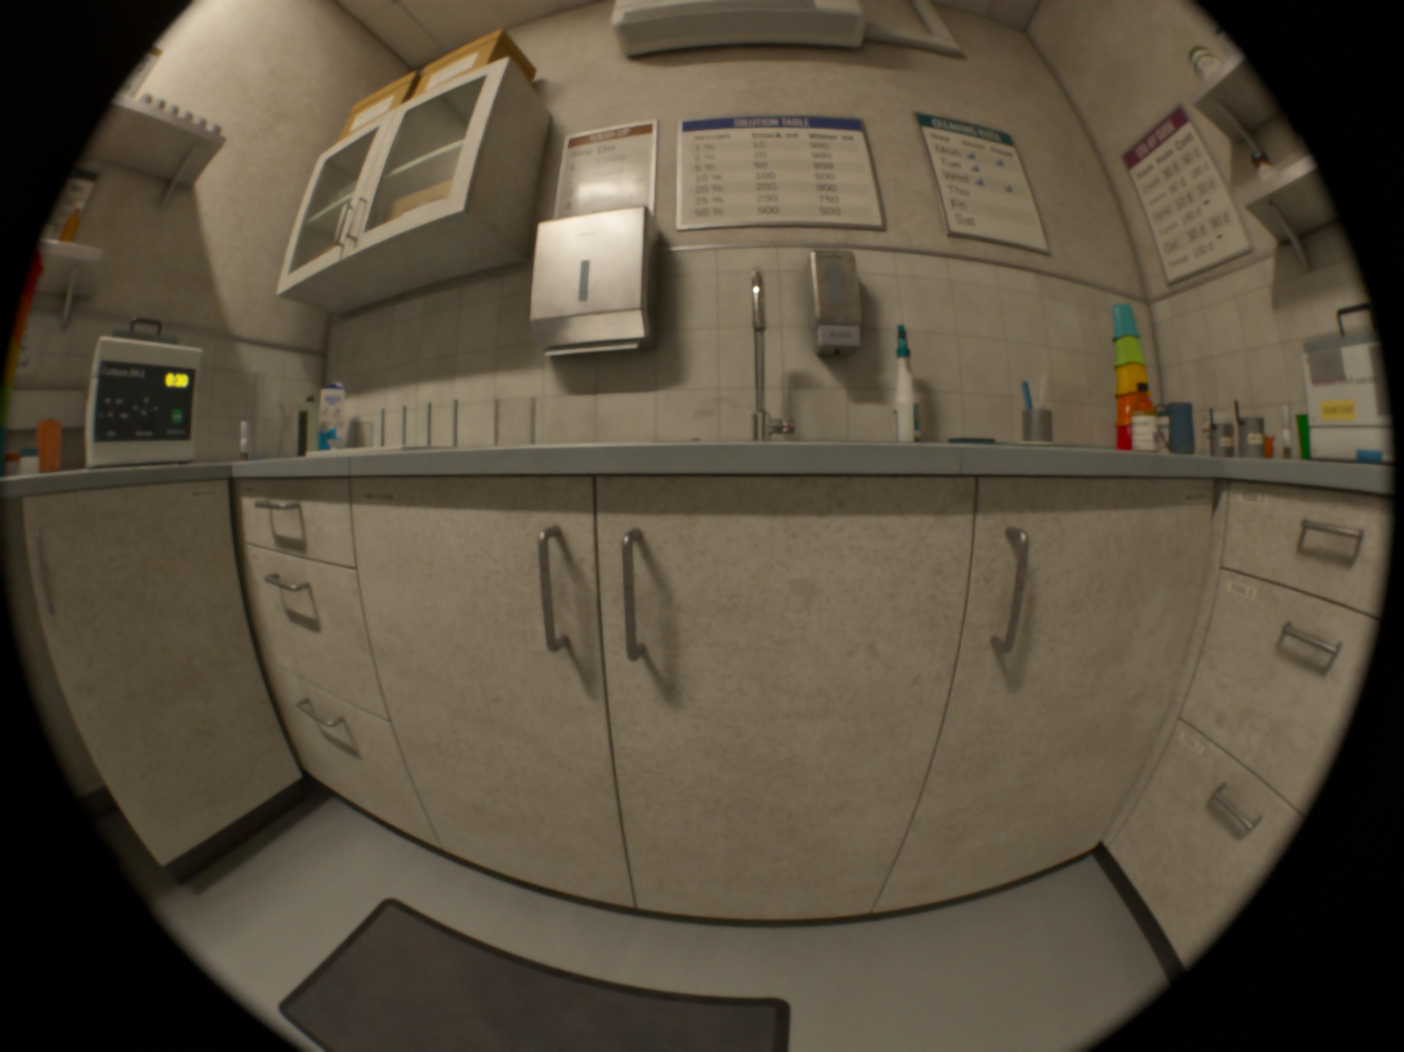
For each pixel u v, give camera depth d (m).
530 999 0.290
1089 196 0.806
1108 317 0.834
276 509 0.499
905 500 0.408
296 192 0.850
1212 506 0.338
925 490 0.404
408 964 0.275
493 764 0.499
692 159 0.987
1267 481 0.215
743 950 0.455
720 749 0.449
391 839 0.605
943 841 0.414
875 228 0.935
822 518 0.421
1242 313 0.386
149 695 0.243
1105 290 0.826
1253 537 0.237
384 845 0.577
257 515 0.560
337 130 0.902
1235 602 0.258
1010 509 0.390
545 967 0.378
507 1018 0.229
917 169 0.907
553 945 0.439
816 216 0.954
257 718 0.519
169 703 0.290
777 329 0.986
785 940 0.470
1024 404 0.904
